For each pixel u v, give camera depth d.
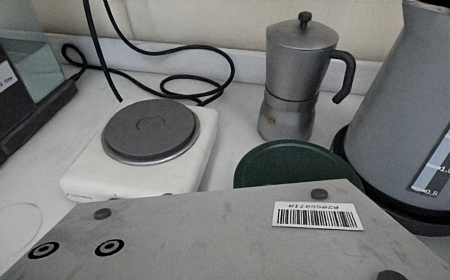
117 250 0.082
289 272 0.068
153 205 0.109
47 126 0.444
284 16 0.470
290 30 0.323
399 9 0.430
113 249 0.082
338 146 0.385
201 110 0.391
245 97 0.503
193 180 0.307
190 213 0.101
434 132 0.250
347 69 0.315
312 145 0.210
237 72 0.526
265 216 0.094
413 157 0.270
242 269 0.070
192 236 0.086
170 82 0.541
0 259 0.287
